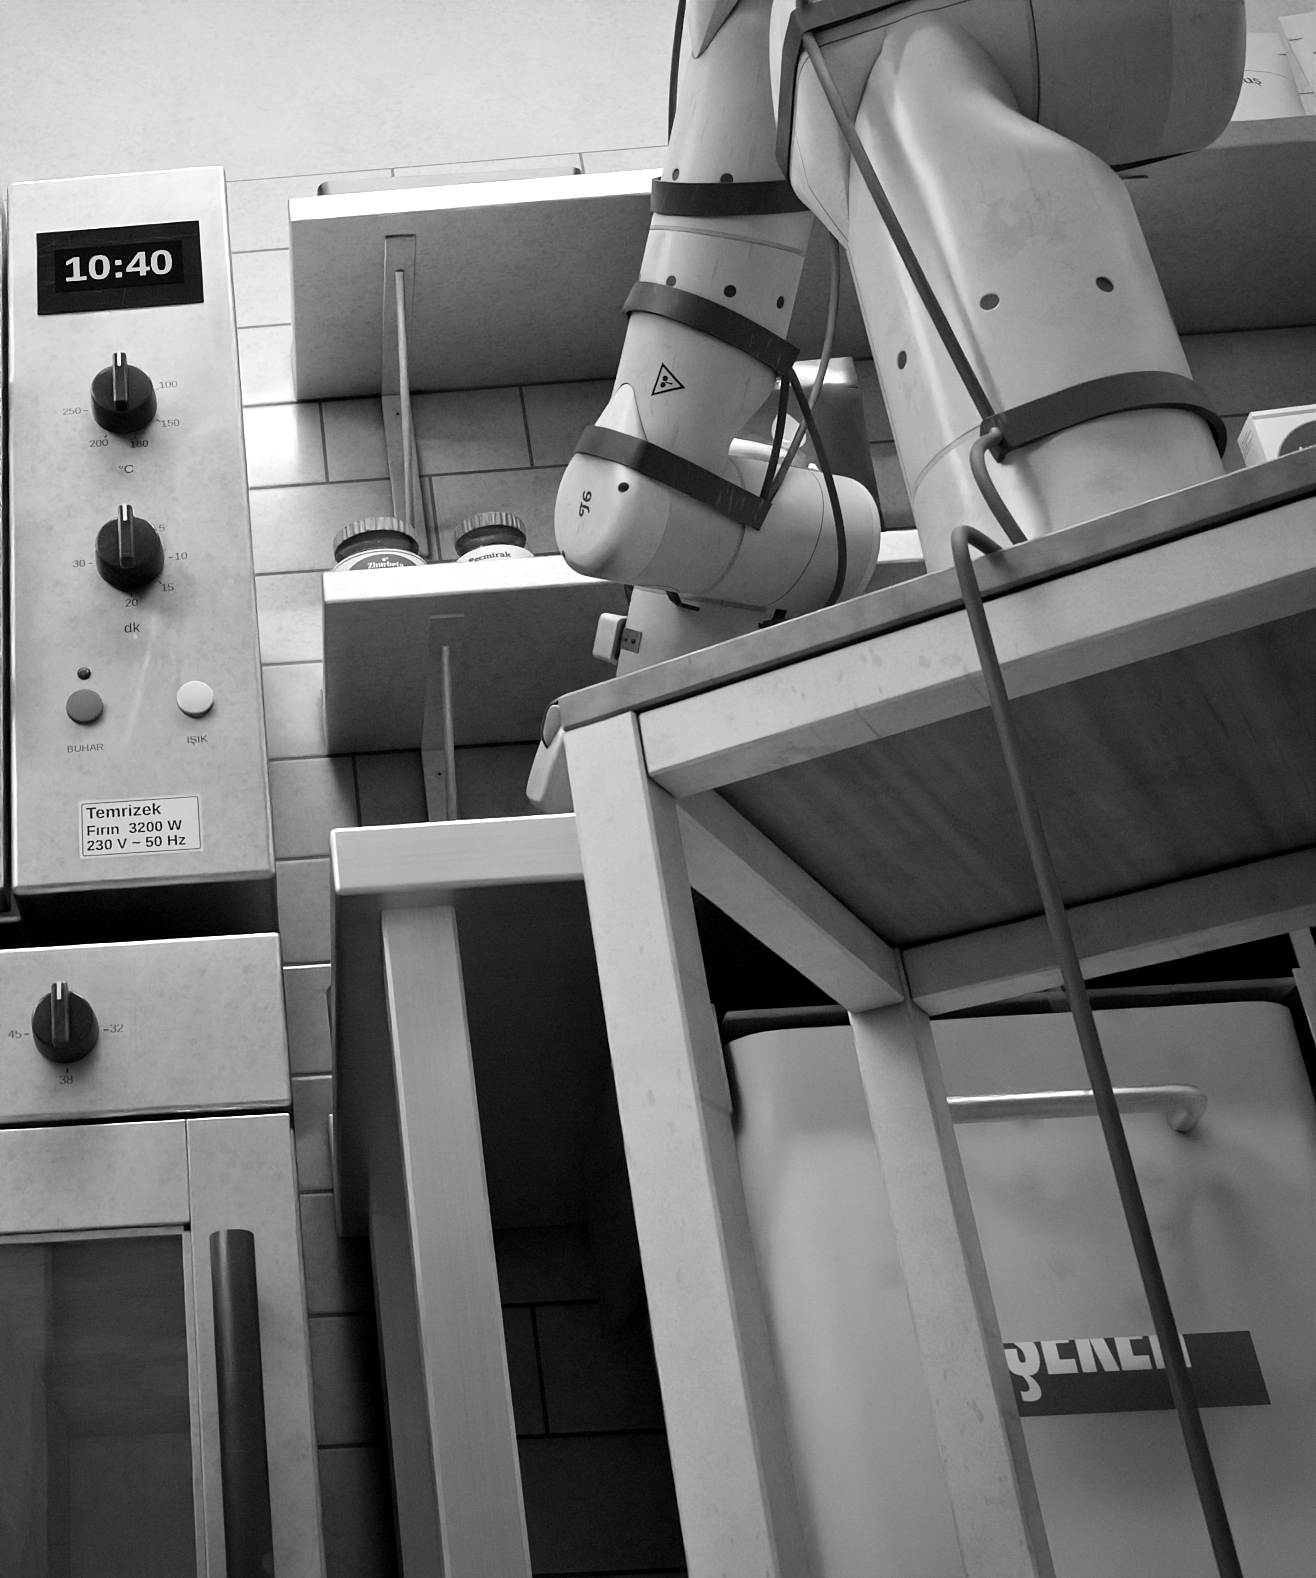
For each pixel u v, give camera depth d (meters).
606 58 2.384
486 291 2.046
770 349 1.441
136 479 1.355
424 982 1.160
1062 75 1.013
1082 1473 1.034
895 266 0.983
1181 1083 1.117
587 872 0.818
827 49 1.026
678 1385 0.722
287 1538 1.047
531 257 2.006
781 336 1.454
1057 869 0.982
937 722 0.854
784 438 1.905
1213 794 0.919
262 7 2.465
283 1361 1.088
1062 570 0.757
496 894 1.170
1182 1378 0.604
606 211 1.955
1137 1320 1.064
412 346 2.115
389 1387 1.645
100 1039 1.179
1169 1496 1.026
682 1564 1.629
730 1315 0.721
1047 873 0.680
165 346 1.405
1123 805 0.926
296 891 1.924
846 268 2.035
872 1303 1.078
